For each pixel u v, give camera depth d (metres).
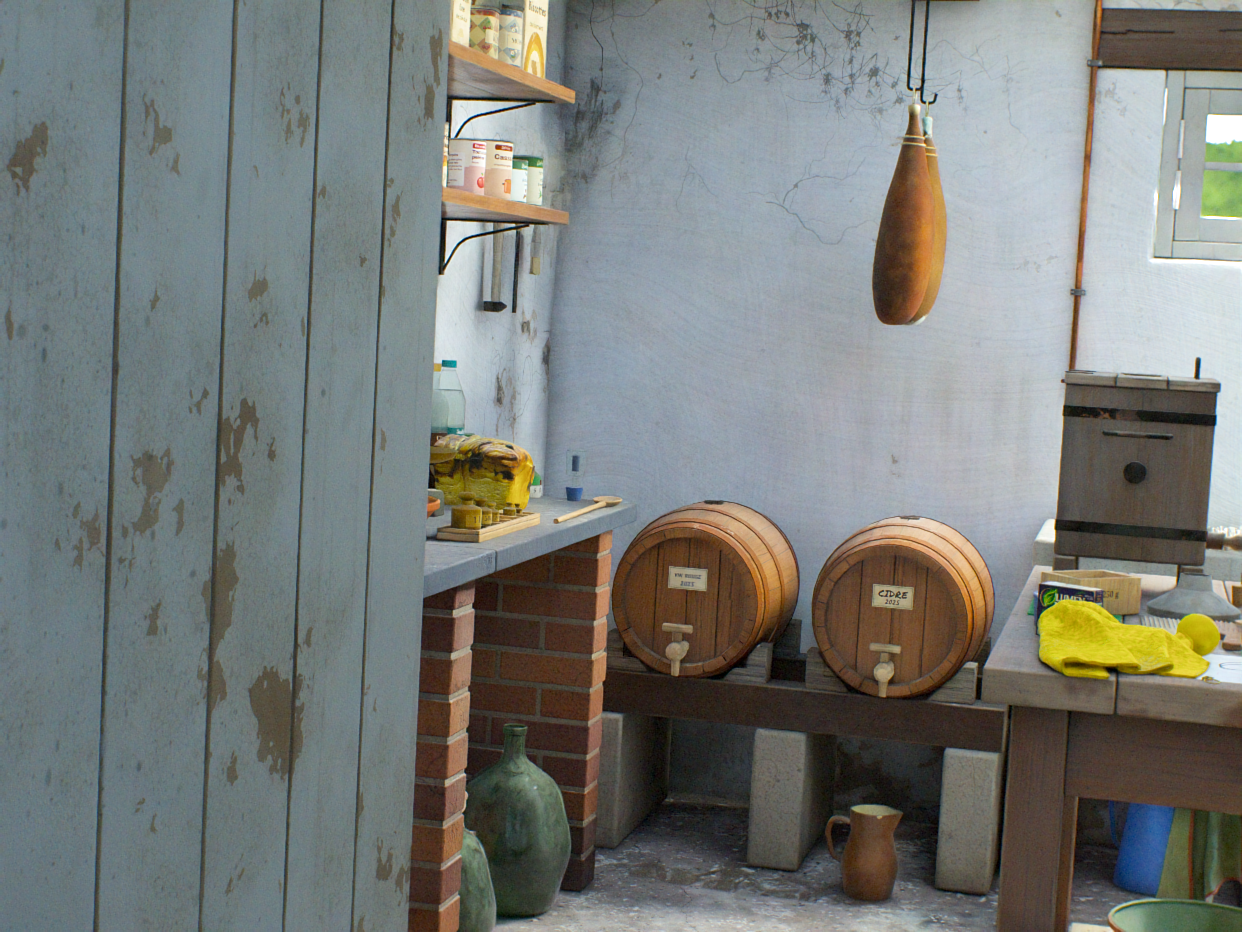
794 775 4.575
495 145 3.995
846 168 5.037
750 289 5.119
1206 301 4.837
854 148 5.029
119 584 0.910
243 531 1.044
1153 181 4.851
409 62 1.244
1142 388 3.375
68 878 0.882
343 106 1.140
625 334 5.209
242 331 1.024
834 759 5.053
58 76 0.824
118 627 0.912
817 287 5.074
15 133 0.794
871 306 5.043
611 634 4.700
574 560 4.307
